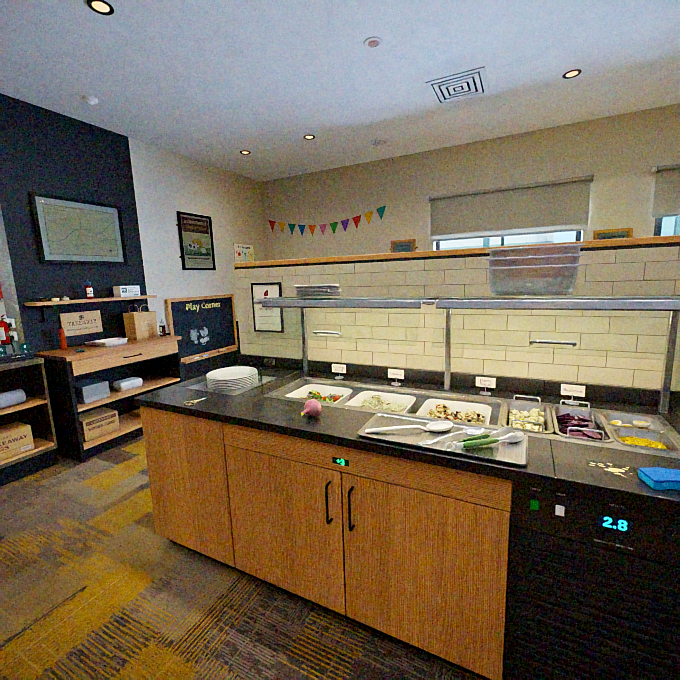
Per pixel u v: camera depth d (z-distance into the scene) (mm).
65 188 3297
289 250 5635
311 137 3953
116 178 3698
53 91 2868
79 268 3429
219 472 1691
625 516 981
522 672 1179
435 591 1277
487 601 1196
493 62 2664
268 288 2336
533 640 1144
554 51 2557
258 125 3609
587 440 1237
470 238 4397
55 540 2144
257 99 3092
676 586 955
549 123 3798
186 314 4502
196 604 1686
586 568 1041
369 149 4389
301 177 5340
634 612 1009
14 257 2992
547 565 1089
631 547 986
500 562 1155
